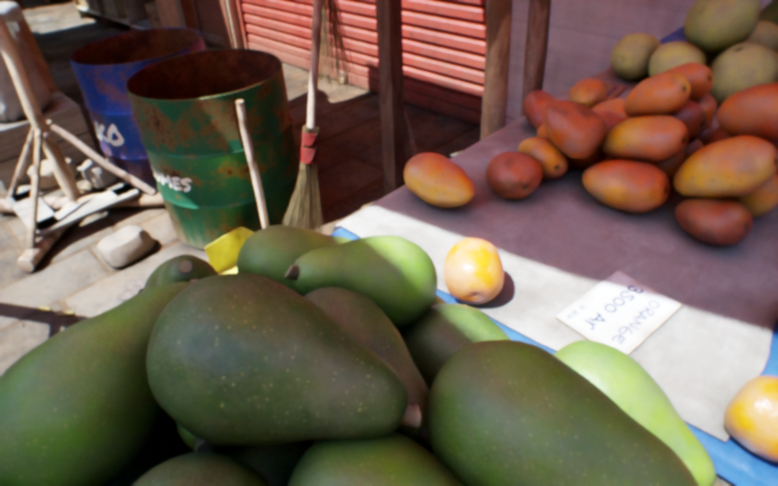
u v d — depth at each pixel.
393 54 1.610
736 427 0.413
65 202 2.192
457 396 0.295
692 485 0.257
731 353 0.508
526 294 0.592
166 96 2.020
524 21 2.231
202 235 1.917
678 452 0.387
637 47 1.059
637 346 0.521
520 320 0.559
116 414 0.298
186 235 1.958
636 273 0.613
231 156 1.741
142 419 0.313
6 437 0.276
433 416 0.307
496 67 1.082
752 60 0.924
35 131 1.972
